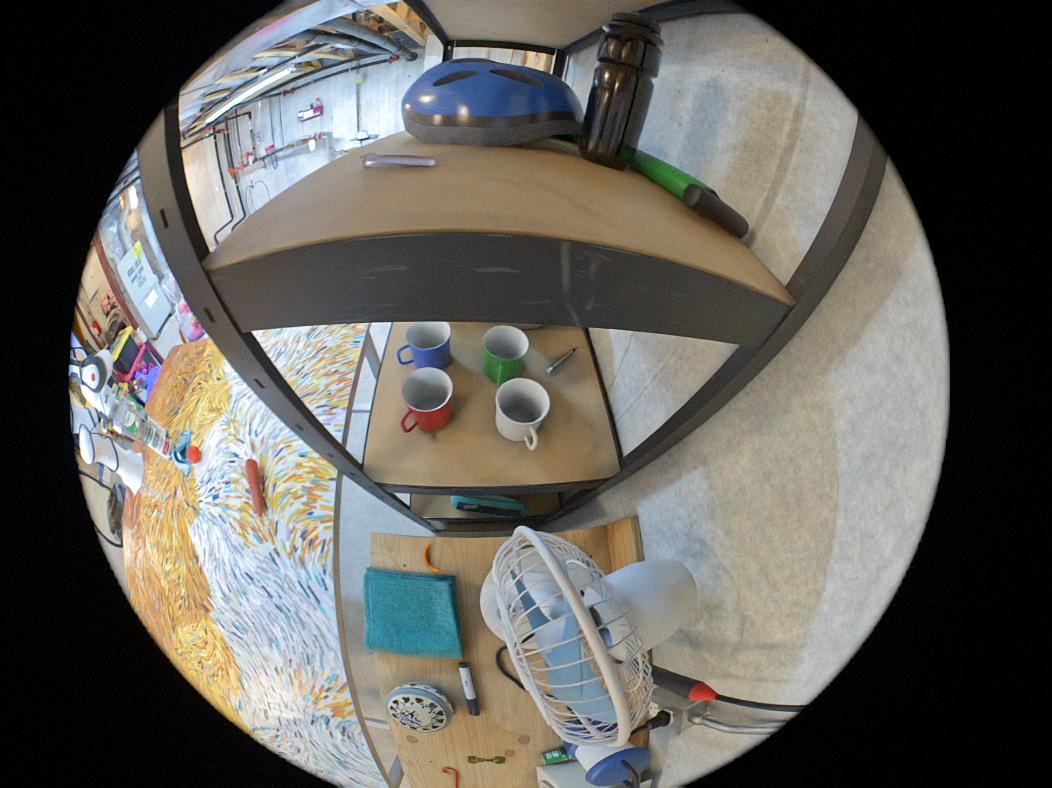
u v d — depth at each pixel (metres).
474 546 0.455
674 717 0.106
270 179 2.305
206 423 0.518
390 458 0.434
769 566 0.146
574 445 0.488
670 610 0.162
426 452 0.450
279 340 0.741
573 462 0.469
